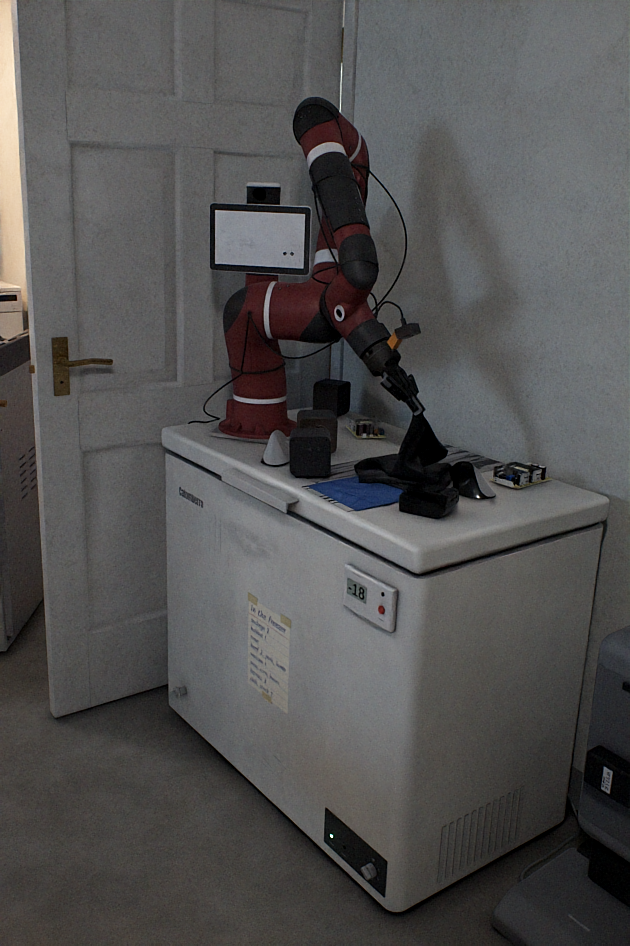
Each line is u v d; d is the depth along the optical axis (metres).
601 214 2.020
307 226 2.214
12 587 2.928
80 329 2.390
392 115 2.493
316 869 2.098
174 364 2.572
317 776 2.082
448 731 1.875
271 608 2.134
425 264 2.476
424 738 1.834
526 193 2.174
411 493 1.865
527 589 1.911
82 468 2.483
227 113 2.459
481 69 2.226
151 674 2.783
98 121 2.268
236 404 2.358
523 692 1.997
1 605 2.904
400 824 1.874
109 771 2.416
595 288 2.060
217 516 2.274
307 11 2.523
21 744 2.517
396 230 2.547
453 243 2.384
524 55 2.120
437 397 2.515
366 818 1.952
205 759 2.481
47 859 2.098
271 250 2.250
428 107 2.383
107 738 2.558
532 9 2.084
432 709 1.826
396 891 1.922
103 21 2.217
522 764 2.066
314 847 2.167
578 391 2.139
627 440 2.052
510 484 2.038
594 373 2.096
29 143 2.187
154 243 2.438
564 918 1.883
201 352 2.600
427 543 1.710
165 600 2.752
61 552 2.508
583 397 2.130
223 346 2.644
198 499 2.338
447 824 1.955
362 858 1.981
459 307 2.400
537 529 1.879
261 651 2.198
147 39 2.289
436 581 1.735
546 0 2.051
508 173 2.208
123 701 2.741
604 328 2.057
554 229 2.125
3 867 2.070
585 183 2.041
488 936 1.927
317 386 2.573
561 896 1.937
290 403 2.823
